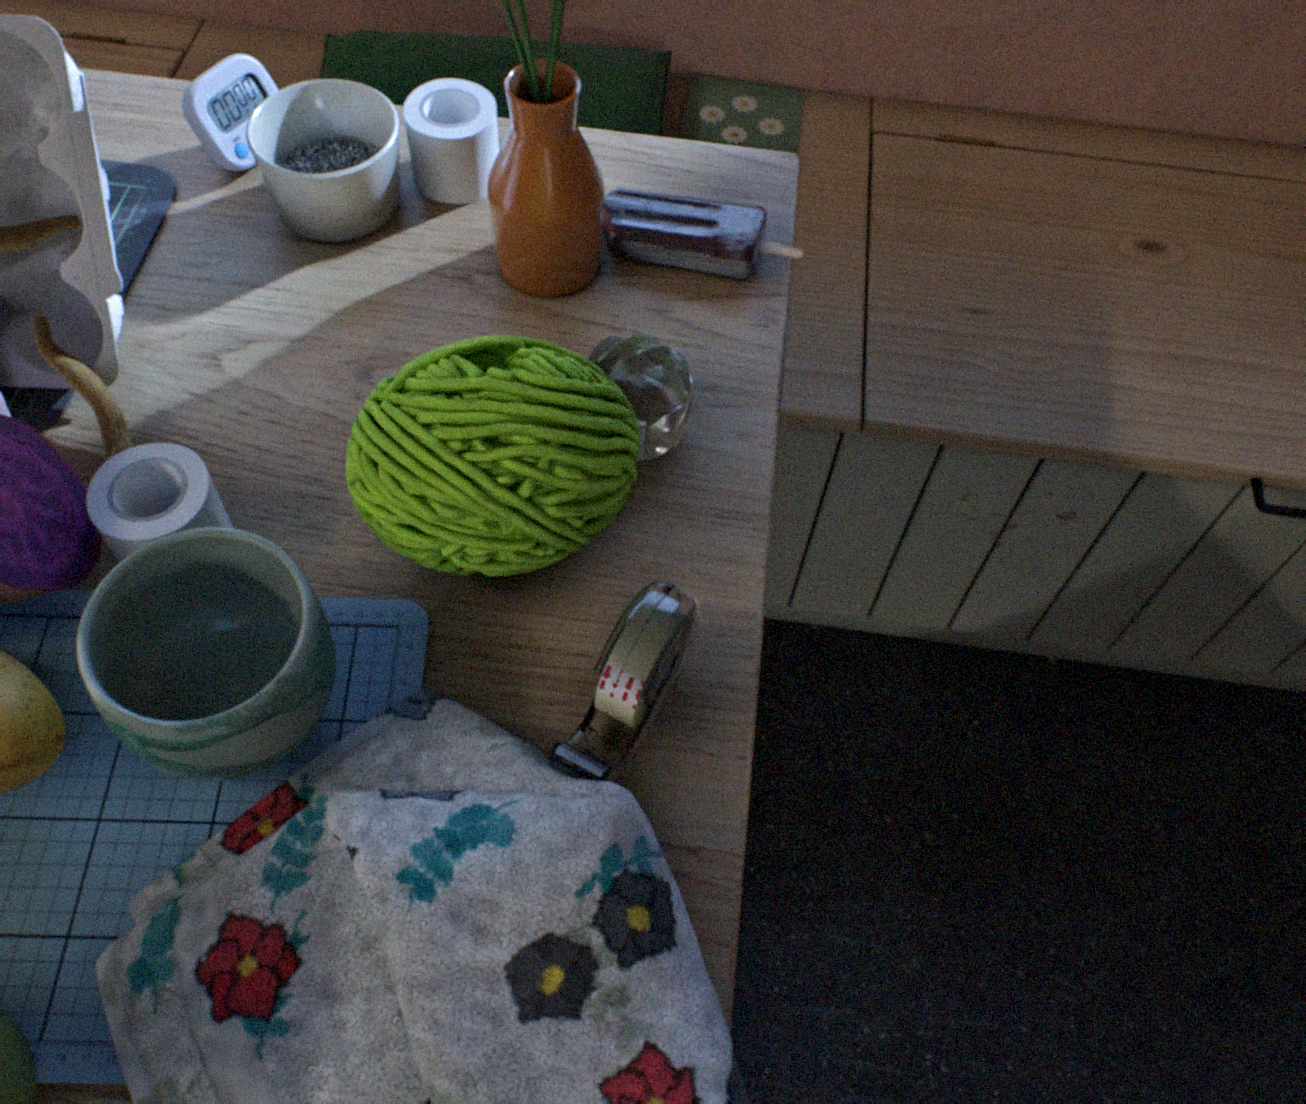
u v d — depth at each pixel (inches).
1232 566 45.66
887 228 45.35
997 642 54.90
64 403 24.87
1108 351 42.23
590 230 25.87
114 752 20.69
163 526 21.09
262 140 27.29
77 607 22.23
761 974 47.13
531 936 17.15
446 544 20.61
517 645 22.23
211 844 19.70
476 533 20.42
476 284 27.32
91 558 21.93
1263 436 40.31
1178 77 47.19
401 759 20.29
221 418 24.94
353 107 28.11
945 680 54.55
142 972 18.14
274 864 18.38
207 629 21.36
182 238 27.82
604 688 19.62
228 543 19.85
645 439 23.96
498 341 21.03
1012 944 48.09
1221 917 48.97
